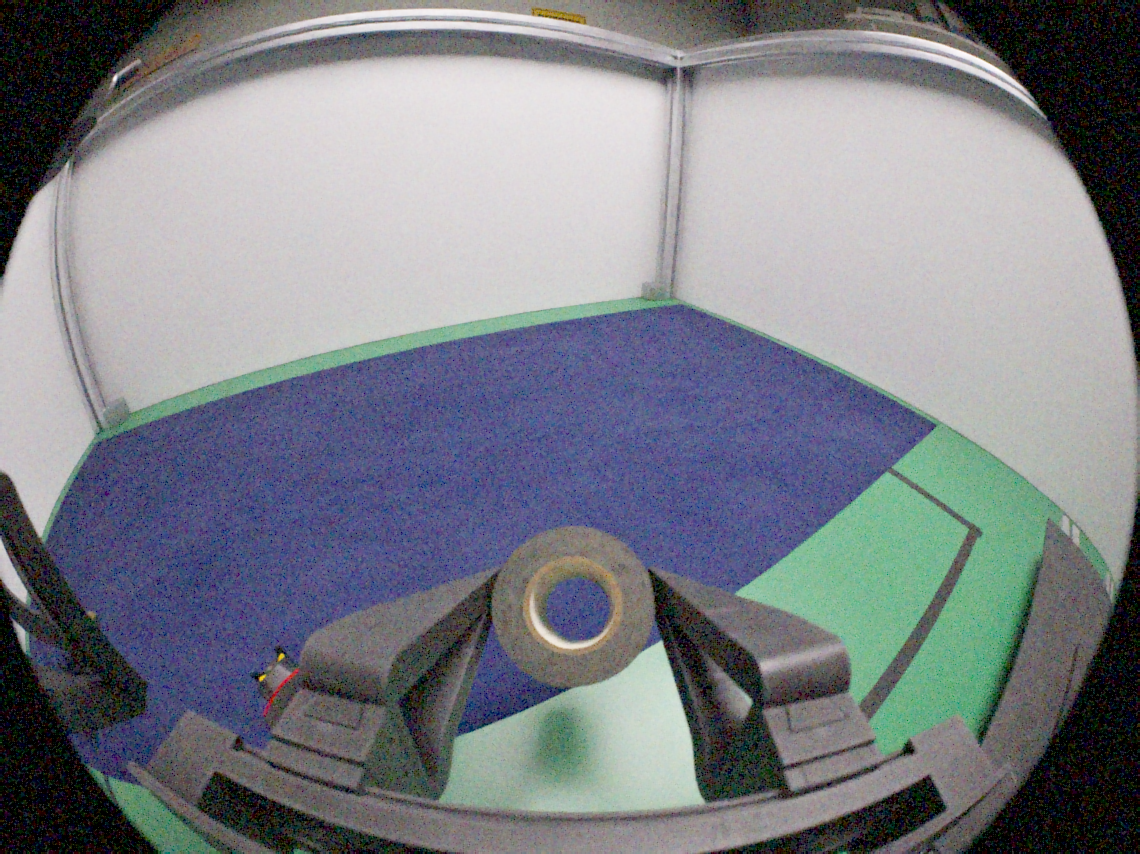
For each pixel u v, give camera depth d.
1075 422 0.243
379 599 0.255
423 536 0.306
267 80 0.372
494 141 0.600
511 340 0.664
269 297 0.553
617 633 0.114
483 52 0.502
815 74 0.428
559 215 0.727
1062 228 0.182
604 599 0.261
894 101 0.342
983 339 0.368
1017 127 0.170
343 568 0.275
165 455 0.386
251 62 0.337
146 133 0.293
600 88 0.620
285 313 0.580
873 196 0.450
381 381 0.541
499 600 0.120
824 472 0.369
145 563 0.247
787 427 0.441
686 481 0.363
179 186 0.384
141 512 0.299
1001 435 0.368
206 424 0.449
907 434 0.429
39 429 0.256
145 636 0.190
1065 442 0.264
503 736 0.184
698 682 0.094
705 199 0.745
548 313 0.796
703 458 0.392
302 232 0.532
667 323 0.749
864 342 0.548
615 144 0.696
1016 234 0.268
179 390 0.530
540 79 0.569
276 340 0.592
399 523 0.317
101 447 0.396
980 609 0.209
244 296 0.530
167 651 0.187
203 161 0.387
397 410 0.472
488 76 0.531
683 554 0.292
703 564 0.283
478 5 0.831
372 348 0.654
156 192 0.363
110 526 0.273
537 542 0.128
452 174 0.600
